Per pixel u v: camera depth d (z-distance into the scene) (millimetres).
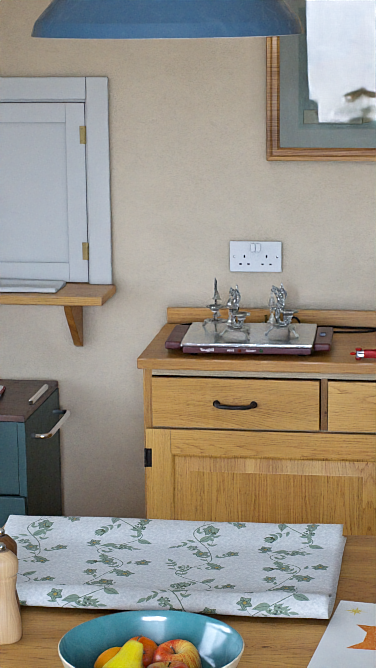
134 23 2108
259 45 4485
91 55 4561
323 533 3053
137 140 4591
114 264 4675
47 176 4662
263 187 4565
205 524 3110
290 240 4584
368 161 4506
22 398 4500
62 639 2395
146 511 4339
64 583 2857
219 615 2735
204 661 2454
